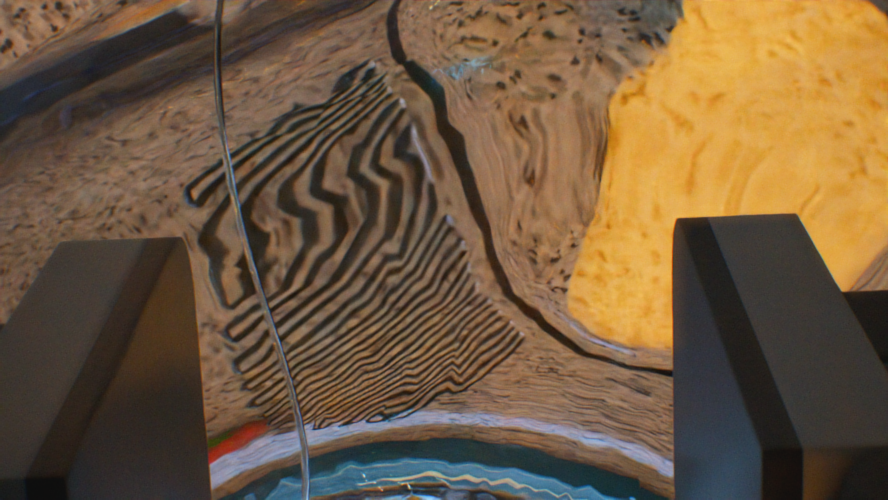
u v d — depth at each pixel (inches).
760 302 3.83
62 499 3.18
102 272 4.19
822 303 3.81
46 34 19.71
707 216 4.42
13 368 3.65
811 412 3.29
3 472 3.19
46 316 3.93
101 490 3.46
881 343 4.04
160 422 4.09
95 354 3.70
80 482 3.28
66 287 4.10
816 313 3.76
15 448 3.28
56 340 3.79
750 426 3.29
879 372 3.45
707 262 4.09
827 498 3.18
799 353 3.56
